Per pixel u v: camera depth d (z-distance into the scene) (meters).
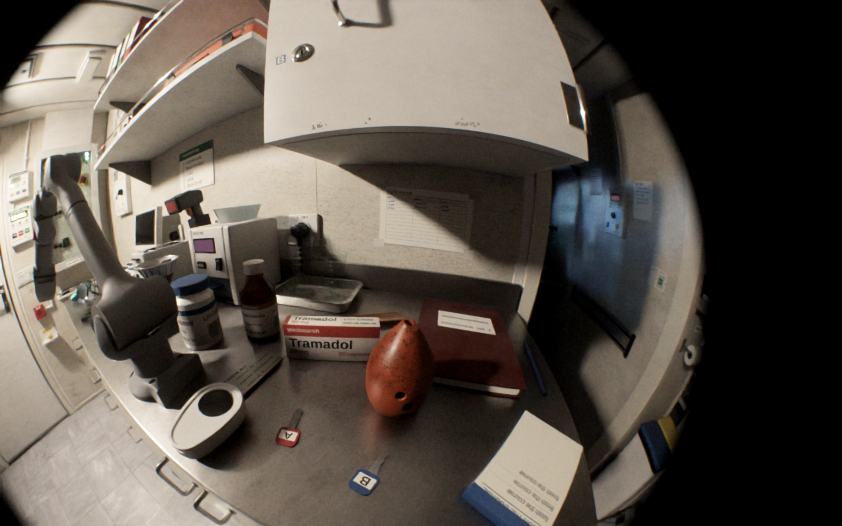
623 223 0.474
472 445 0.170
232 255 0.442
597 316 0.765
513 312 0.417
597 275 0.795
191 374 0.270
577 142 0.114
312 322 0.306
